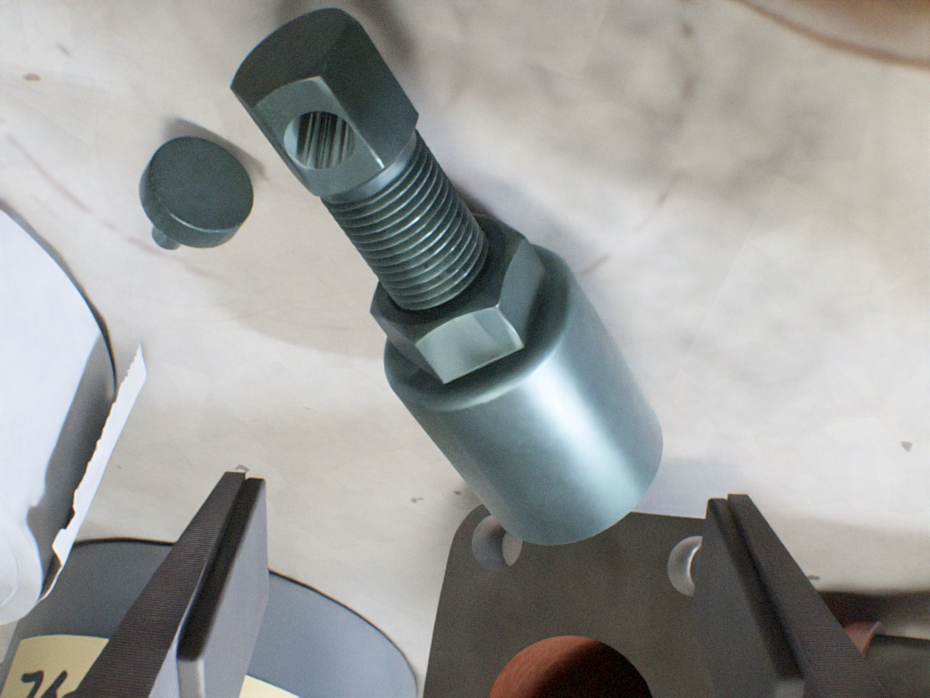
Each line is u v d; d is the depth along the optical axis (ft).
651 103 0.541
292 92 0.460
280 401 0.772
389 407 0.755
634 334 0.664
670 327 0.654
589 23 0.513
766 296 0.622
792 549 0.803
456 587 0.770
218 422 0.804
